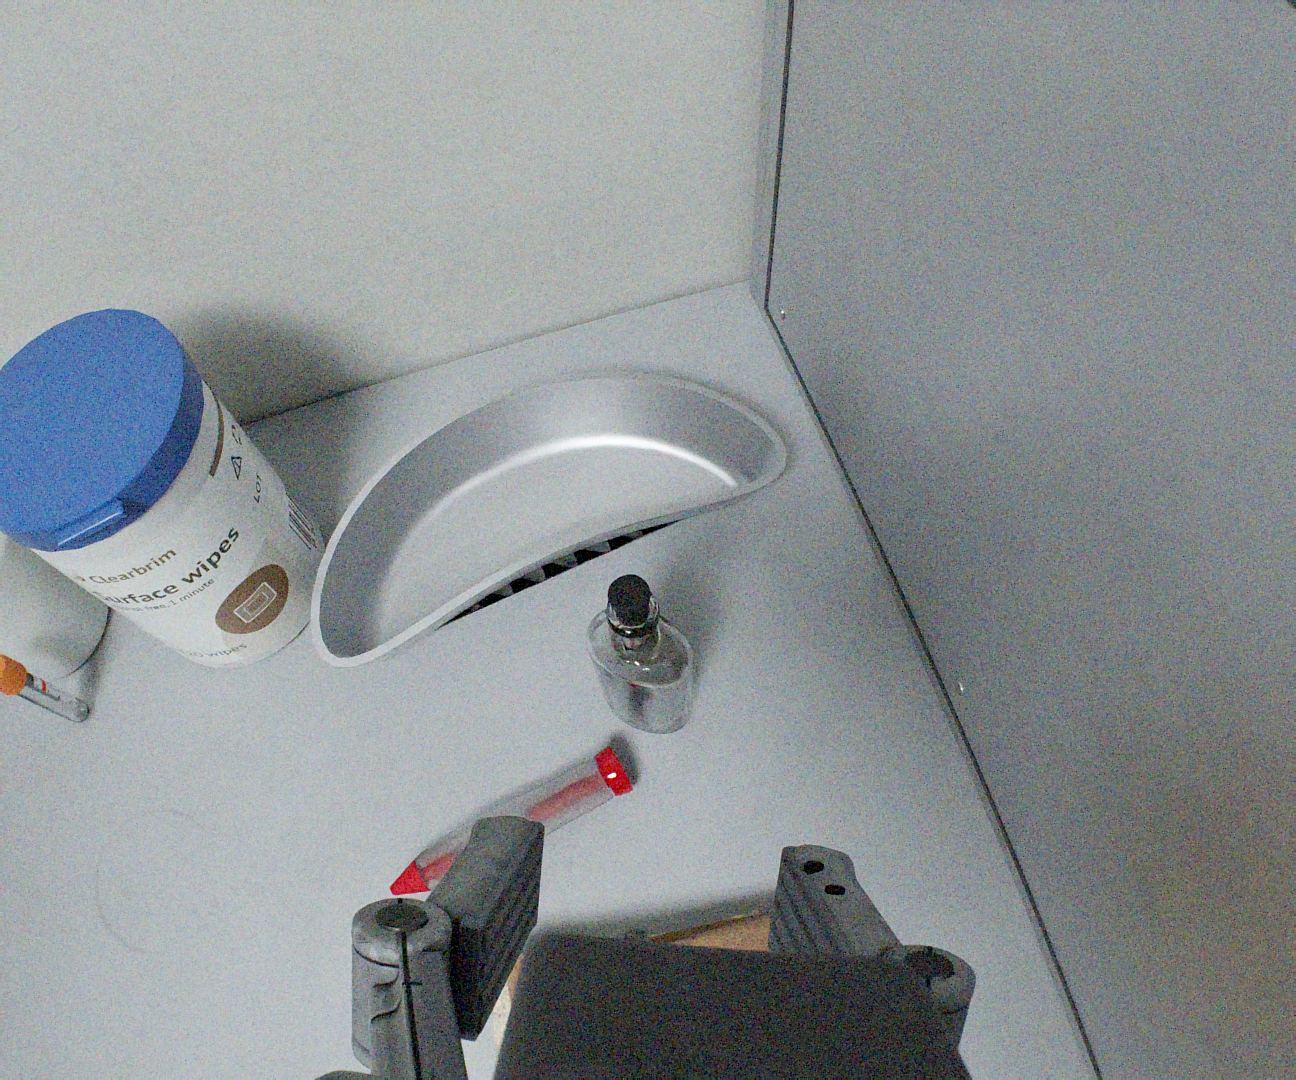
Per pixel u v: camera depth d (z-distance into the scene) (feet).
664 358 1.741
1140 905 0.920
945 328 1.031
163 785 1.429
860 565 1.531
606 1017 0.185
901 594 1.448
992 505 1.049
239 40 1.072
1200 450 0.656
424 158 1.346
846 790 1.369
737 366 1.723
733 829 1.355
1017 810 1.211
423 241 1.496
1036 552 0.974
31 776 1.444
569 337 1.777
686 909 1.308
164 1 0.985
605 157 1.452
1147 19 0.549
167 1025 1.257
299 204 1.344
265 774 1.431
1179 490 0.696
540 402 1.583
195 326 1.489
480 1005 0.436
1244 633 0.657
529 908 0.535
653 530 1.576
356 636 1.481
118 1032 1.252
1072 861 1.072
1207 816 0.760
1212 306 0.594
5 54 0.955
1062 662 0.980
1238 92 0.496
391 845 1.372
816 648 1.472
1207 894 0.782
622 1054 0.173
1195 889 0.802
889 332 1.193
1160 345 0.667
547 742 1.431
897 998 0.200
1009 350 0.905
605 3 1.196
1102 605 0.865
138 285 1.368
